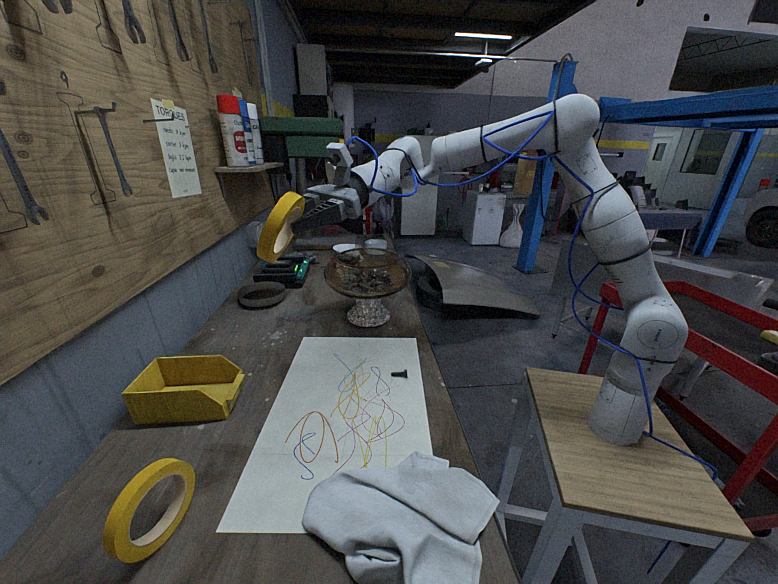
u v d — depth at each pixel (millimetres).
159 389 640
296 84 2444
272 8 1767
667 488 594
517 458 1038
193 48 850
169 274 760
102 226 535
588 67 5056
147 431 558
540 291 3376
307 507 430
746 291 1509
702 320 1275
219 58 1014
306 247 1563
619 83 5198
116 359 586
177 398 556
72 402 492
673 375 1893
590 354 1621
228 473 490
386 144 5241
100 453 515
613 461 647
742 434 1663
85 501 444
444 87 4978
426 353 792
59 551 386
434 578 363
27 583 356
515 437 1004
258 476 485
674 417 1534
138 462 502
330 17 2515
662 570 1107
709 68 12213
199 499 452
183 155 792
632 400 634
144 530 412
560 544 620
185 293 828
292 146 1419
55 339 446
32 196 377
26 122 410
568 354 2323
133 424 572
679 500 573
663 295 609
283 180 1786
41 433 441
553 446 680
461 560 386
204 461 507
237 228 1195
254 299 1026
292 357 768
